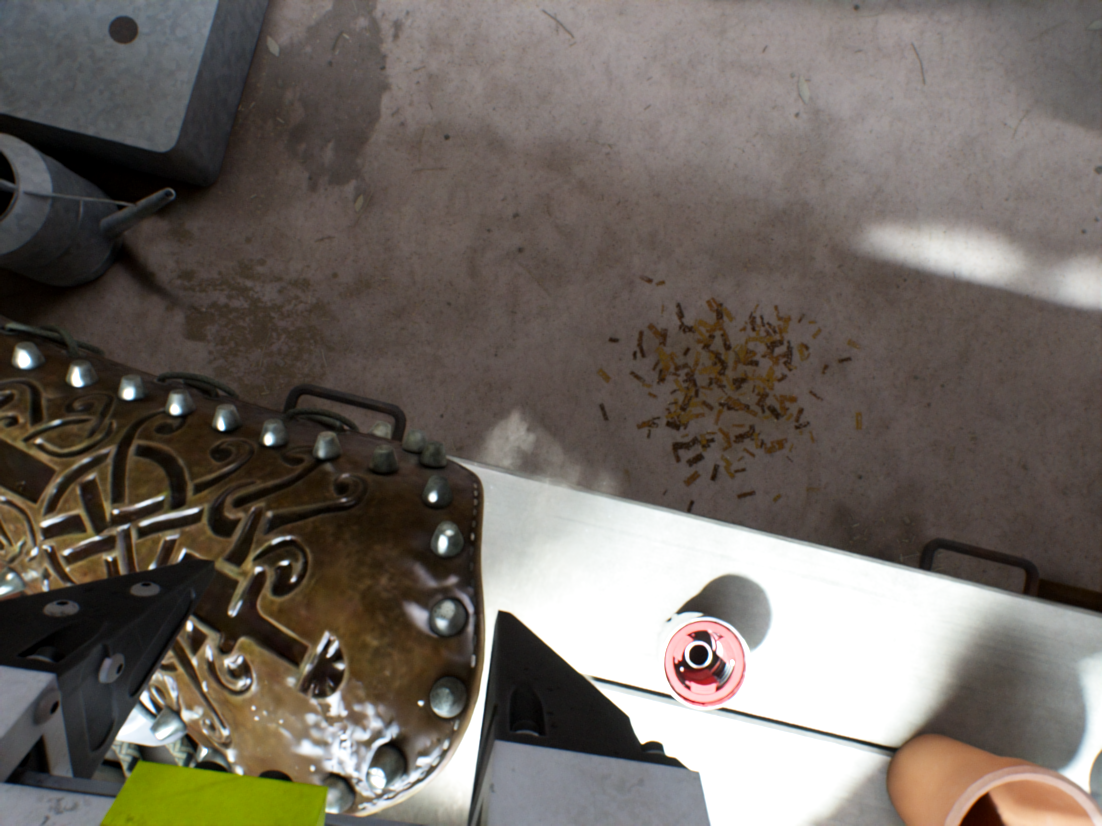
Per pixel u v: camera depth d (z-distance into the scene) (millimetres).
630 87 1389
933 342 1374
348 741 172
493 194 1364
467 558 189
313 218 1349
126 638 140
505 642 171
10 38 1309
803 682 450
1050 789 375
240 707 183
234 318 1330
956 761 396
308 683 177
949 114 1408
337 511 199
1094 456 1369
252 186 1349
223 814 93
